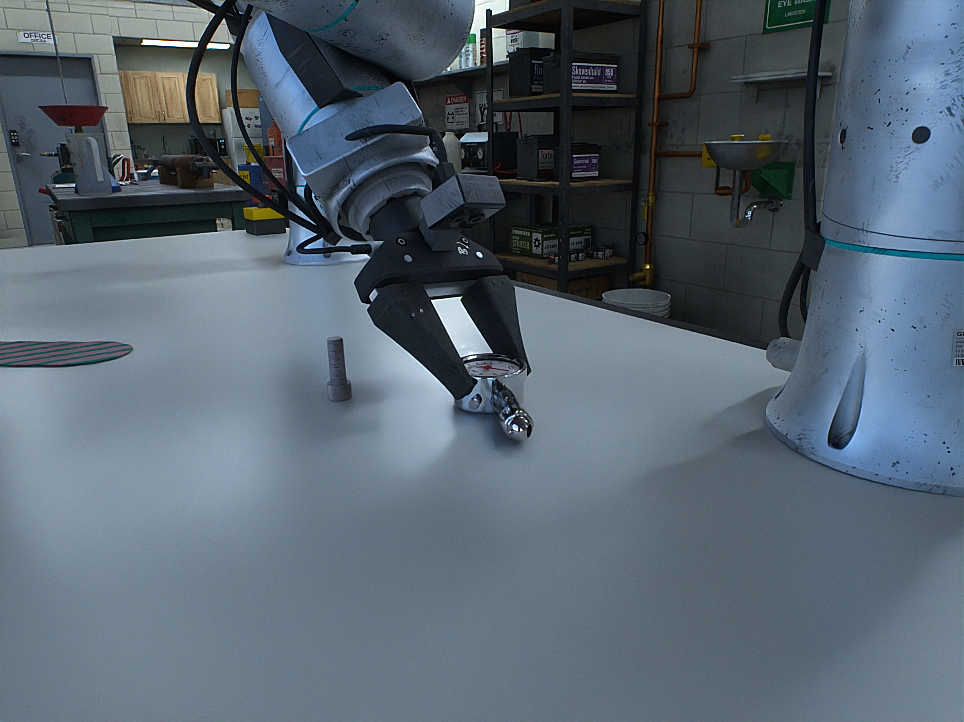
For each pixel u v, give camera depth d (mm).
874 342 365
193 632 262
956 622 259
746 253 2819
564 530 325
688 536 318
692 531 322
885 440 365
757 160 2401
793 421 411
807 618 263
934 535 315
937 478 351
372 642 255
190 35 8212
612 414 462
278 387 527
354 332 678
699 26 2750
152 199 2290
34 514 350
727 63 2730
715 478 372
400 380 537
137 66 10647
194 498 362
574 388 512
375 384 529
